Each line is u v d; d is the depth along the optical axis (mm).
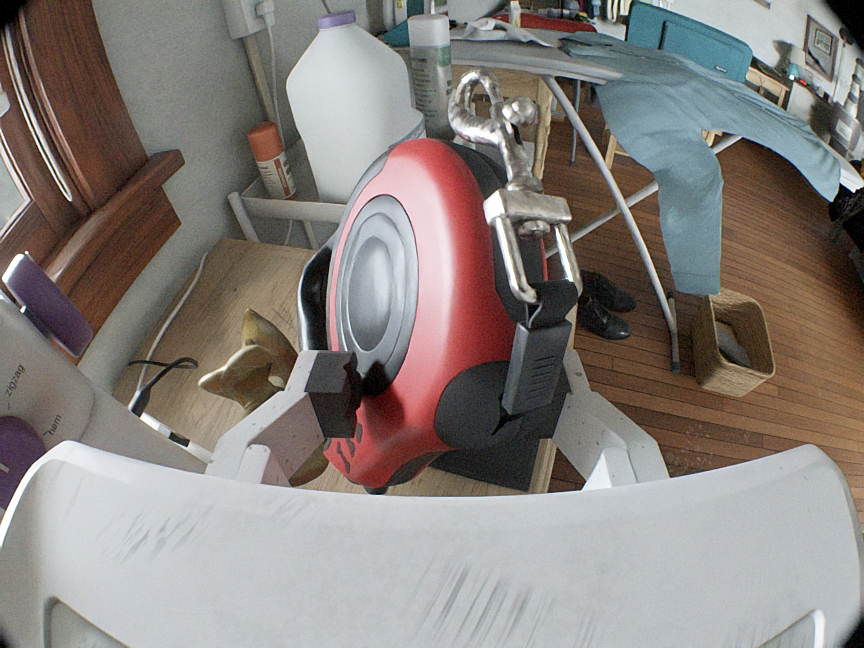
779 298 1306
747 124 455
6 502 65
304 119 414
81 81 223
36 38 125
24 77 149
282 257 491
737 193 1800
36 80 165
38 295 107
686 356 1193
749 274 1401
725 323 1183
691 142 520
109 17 214
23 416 87
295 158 649
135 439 151
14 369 83
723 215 1660
